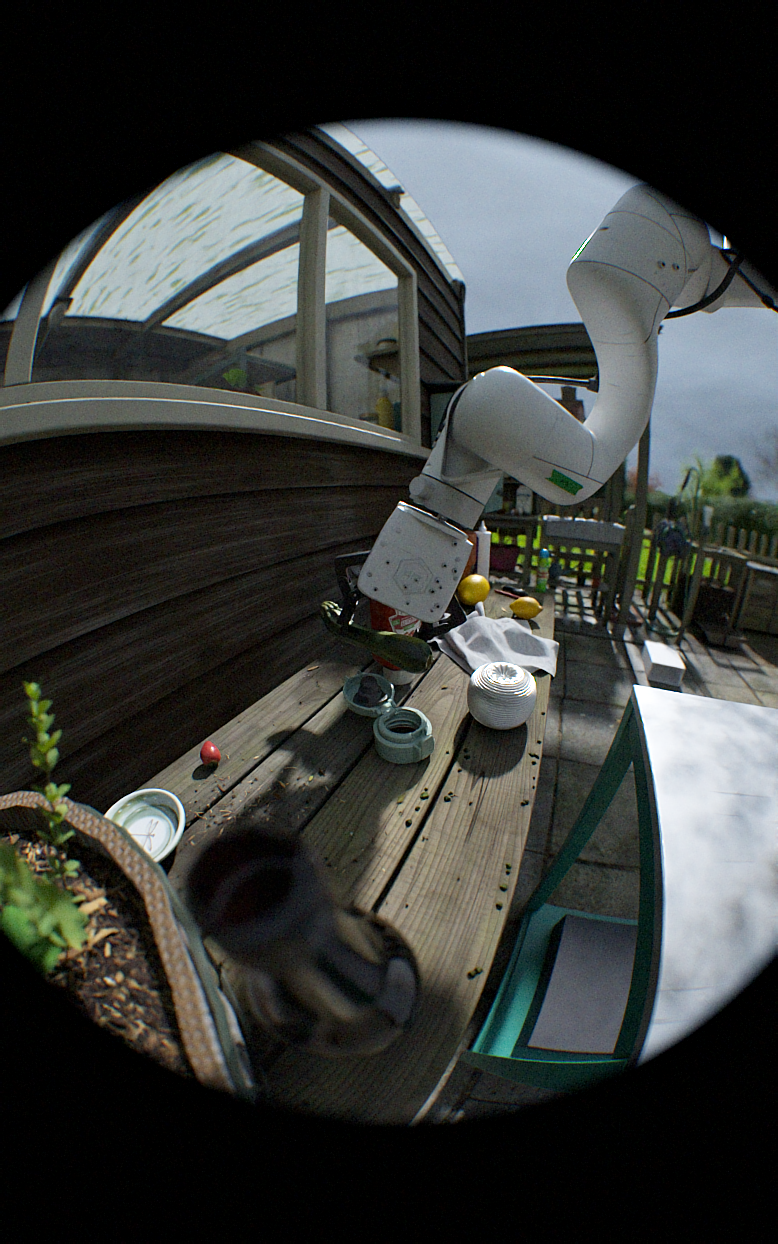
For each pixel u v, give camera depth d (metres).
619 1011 0.261
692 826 0.177
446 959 0.152
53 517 0.202
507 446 0.214
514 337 1.844
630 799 1.002
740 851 0.138
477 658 0.519
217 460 0.371
